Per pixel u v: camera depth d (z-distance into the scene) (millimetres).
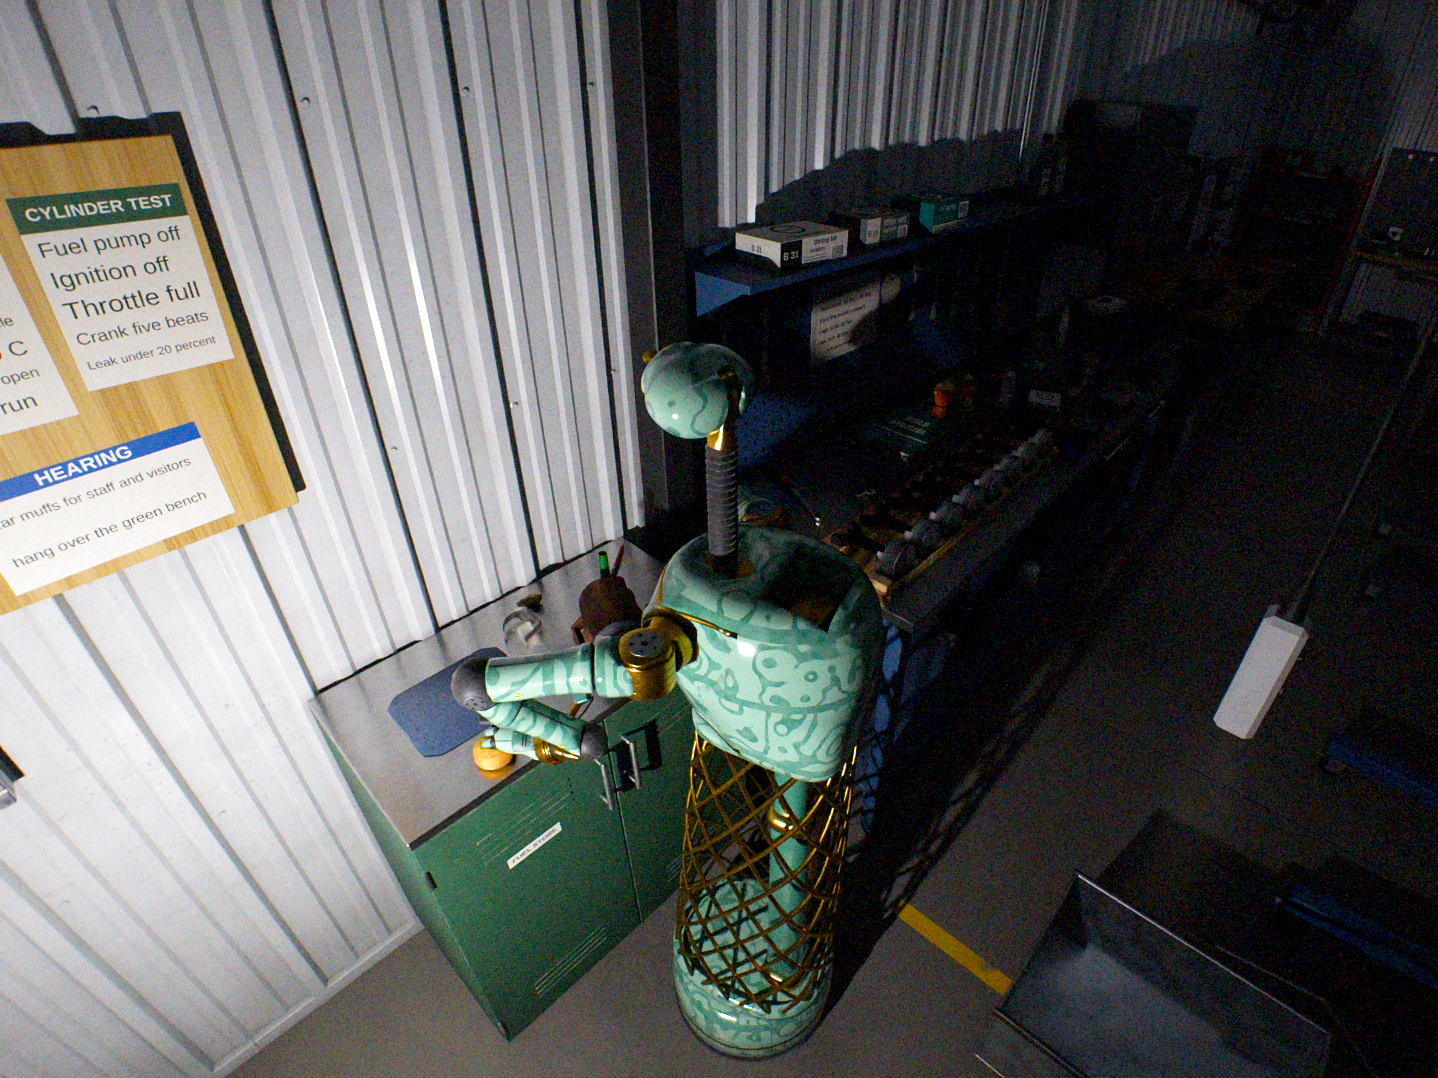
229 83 956
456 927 1281
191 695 1211
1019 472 2134
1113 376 2965
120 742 1134
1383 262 5582
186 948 1363
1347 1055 1613
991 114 2542
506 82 1254
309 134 1056
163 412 1015
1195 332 3922
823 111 1878
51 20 798
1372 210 5896
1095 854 2089
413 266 1253
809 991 1576
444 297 1321
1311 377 5583
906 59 2078
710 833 1913
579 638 1532
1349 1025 1670
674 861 1817
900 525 1848
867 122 2053
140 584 1096
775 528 1154
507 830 1292
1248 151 6016
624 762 1498
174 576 1125
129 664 1121
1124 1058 1583
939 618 2606
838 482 2156
